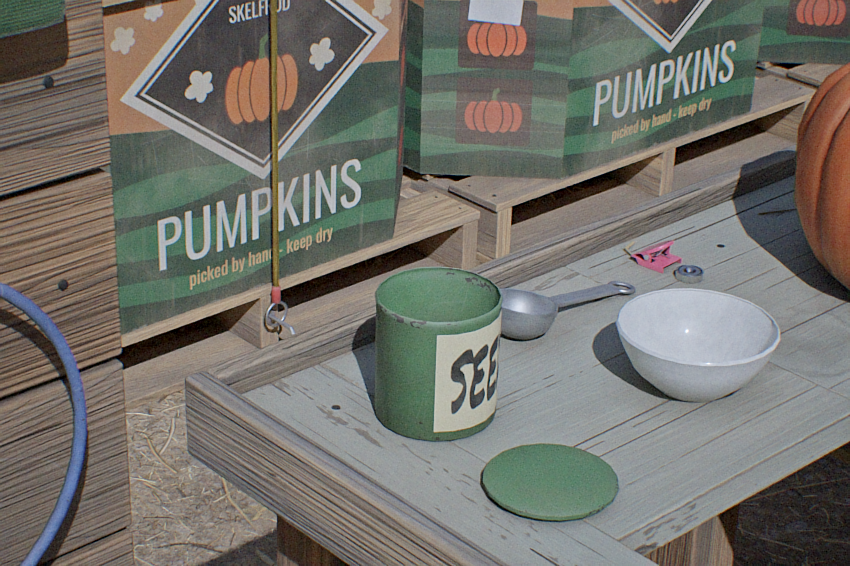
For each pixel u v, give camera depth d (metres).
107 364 1.279
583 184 3.946
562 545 1.251
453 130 3.576
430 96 3.545
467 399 1.356
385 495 1.262
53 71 1.155
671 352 1.485
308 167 3.128
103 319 1.255
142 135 2.858
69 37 1.154
